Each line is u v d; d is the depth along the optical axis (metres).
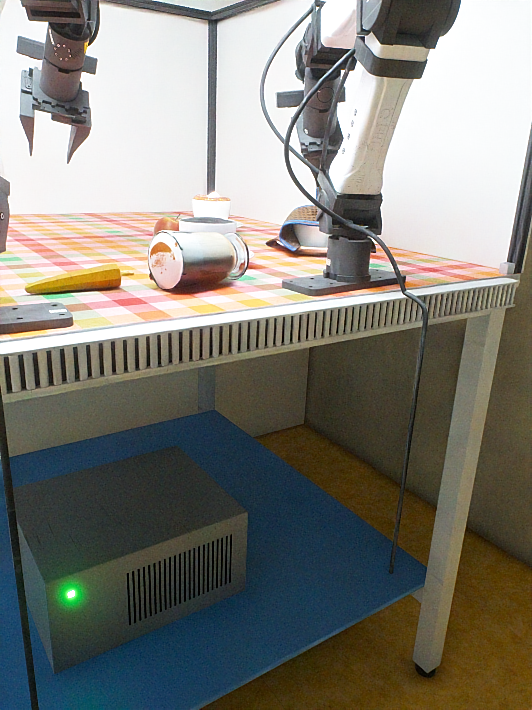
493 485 1.709
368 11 0.625
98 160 1.603
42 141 1.509
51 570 0.944
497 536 1.724
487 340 1.016
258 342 0.681
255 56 1.532
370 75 0.673
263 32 1.488
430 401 1.864
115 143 1.615
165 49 1.617
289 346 0.706
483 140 1.017
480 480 1.746
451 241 1.105
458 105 1.048
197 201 1.308
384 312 0.785
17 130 1.469
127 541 1.022
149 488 1.185
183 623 1.095
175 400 2.074
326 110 0.934
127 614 1.027
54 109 0.882
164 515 1.099
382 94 0.677
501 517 1.702
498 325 1.021
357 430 2.188
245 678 0.985
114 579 0.988
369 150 0.731
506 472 1.665
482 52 0.994
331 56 0.847
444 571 1.176
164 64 1.627
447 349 1.775
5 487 0.482
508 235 1.005
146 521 1.079
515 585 1.572
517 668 1.312
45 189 1.548
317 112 0.931
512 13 0.940
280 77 1.459
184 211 1.790
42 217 1.485
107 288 0.759
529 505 1.618
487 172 1.020
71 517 1.081
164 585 1.055
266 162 1.563
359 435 2.183
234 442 1.791
